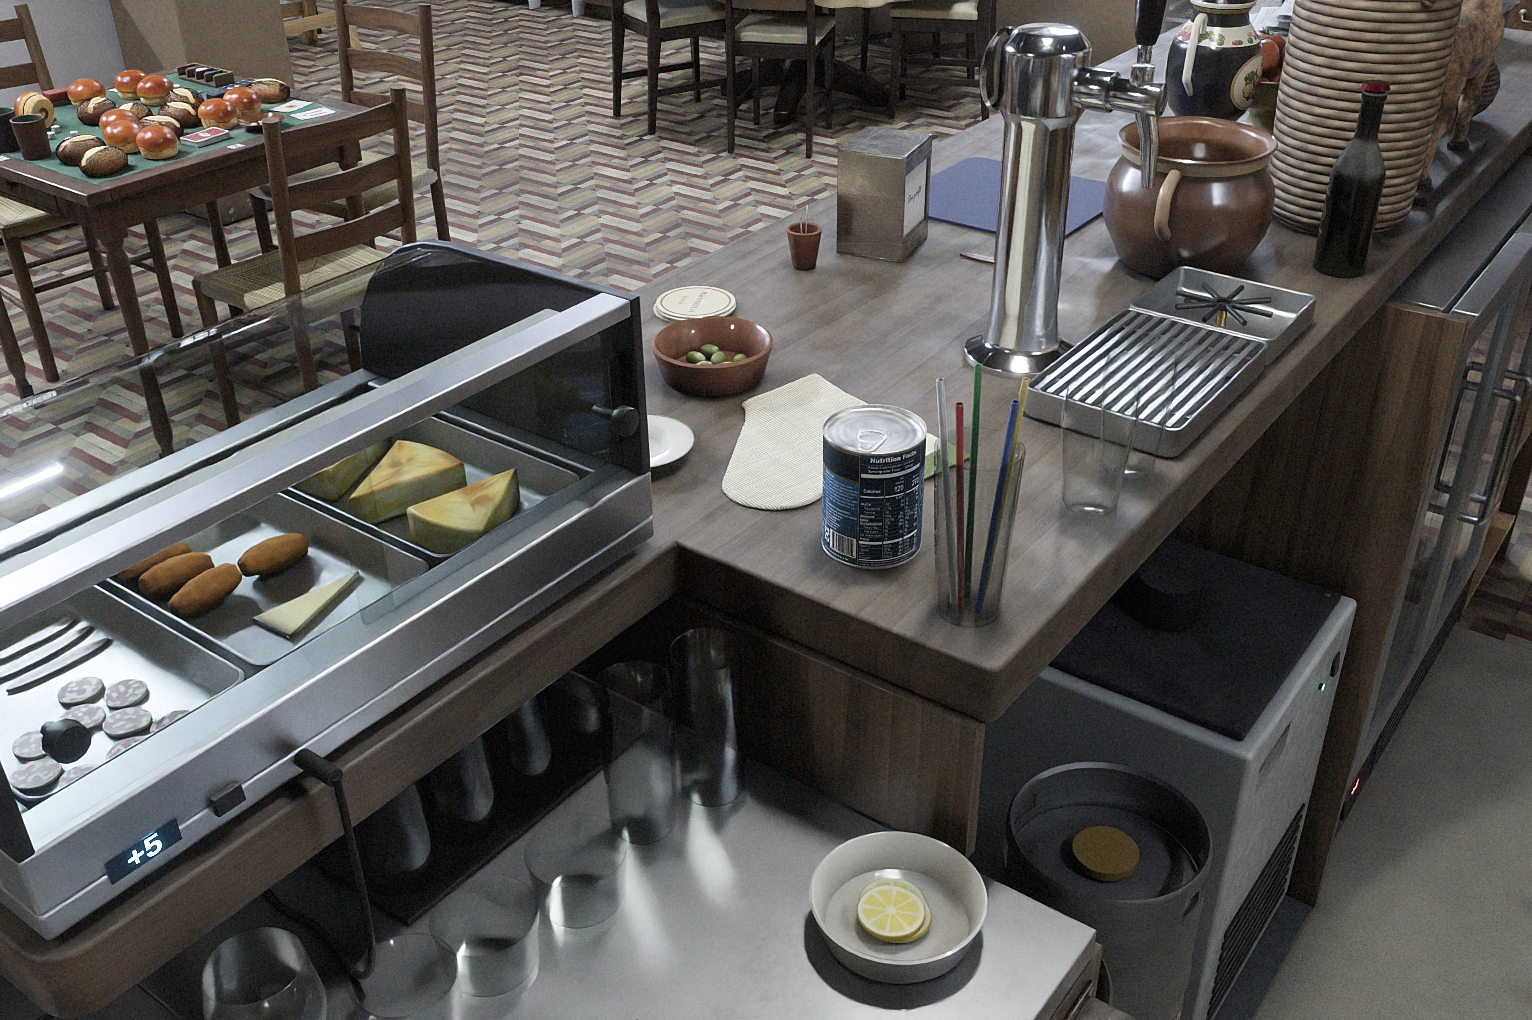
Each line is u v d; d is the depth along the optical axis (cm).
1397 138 178.4
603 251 481.7
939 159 217.6
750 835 123.5
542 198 527.6
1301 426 196.9
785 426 143.6
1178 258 171.4
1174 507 135.2
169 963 112.1
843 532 121.6
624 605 123.1
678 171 552.8
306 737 99.1
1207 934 188.4
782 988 109.5
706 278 178.2
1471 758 261.8
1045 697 187.6
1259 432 152.1
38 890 85.2
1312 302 161.8
